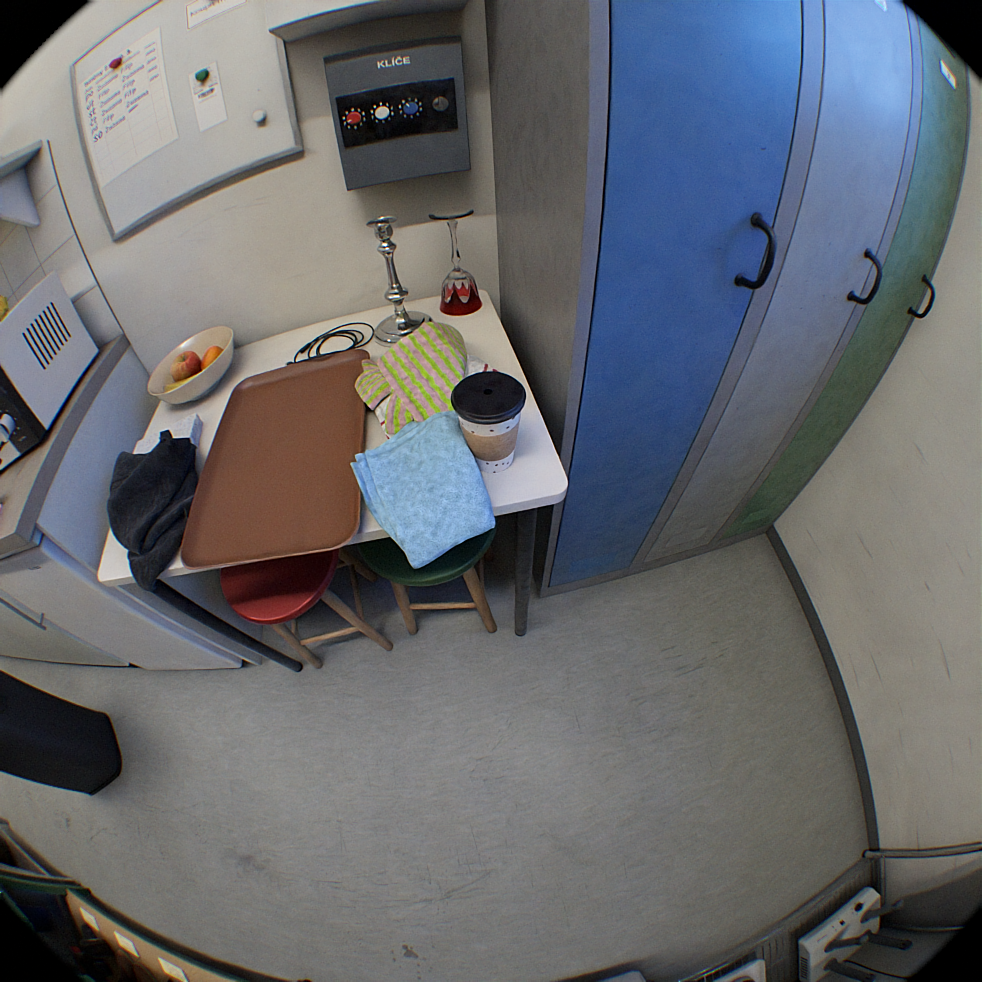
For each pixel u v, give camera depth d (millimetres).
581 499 760
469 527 443
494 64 388
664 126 249
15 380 308
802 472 918
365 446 548
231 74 289
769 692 930
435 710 991
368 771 885
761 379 576
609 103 233
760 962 318
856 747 727
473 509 445
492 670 1053
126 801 681
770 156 263
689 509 911
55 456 410
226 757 867
